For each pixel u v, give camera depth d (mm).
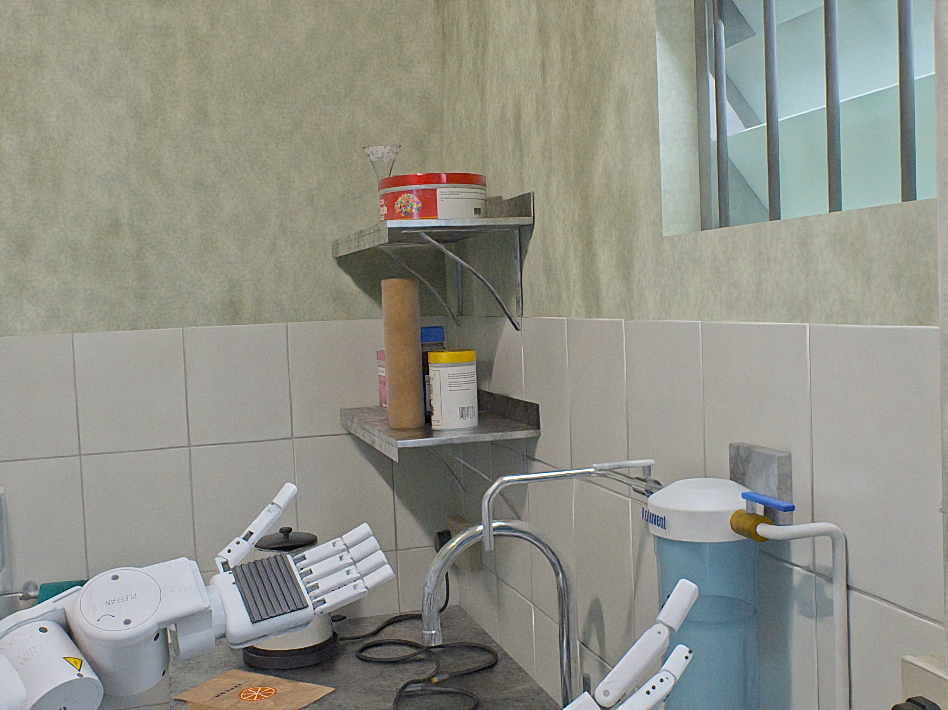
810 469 983
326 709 1701
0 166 1957
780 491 1009
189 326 2067
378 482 2183
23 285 1977
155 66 2028
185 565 997
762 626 1079
